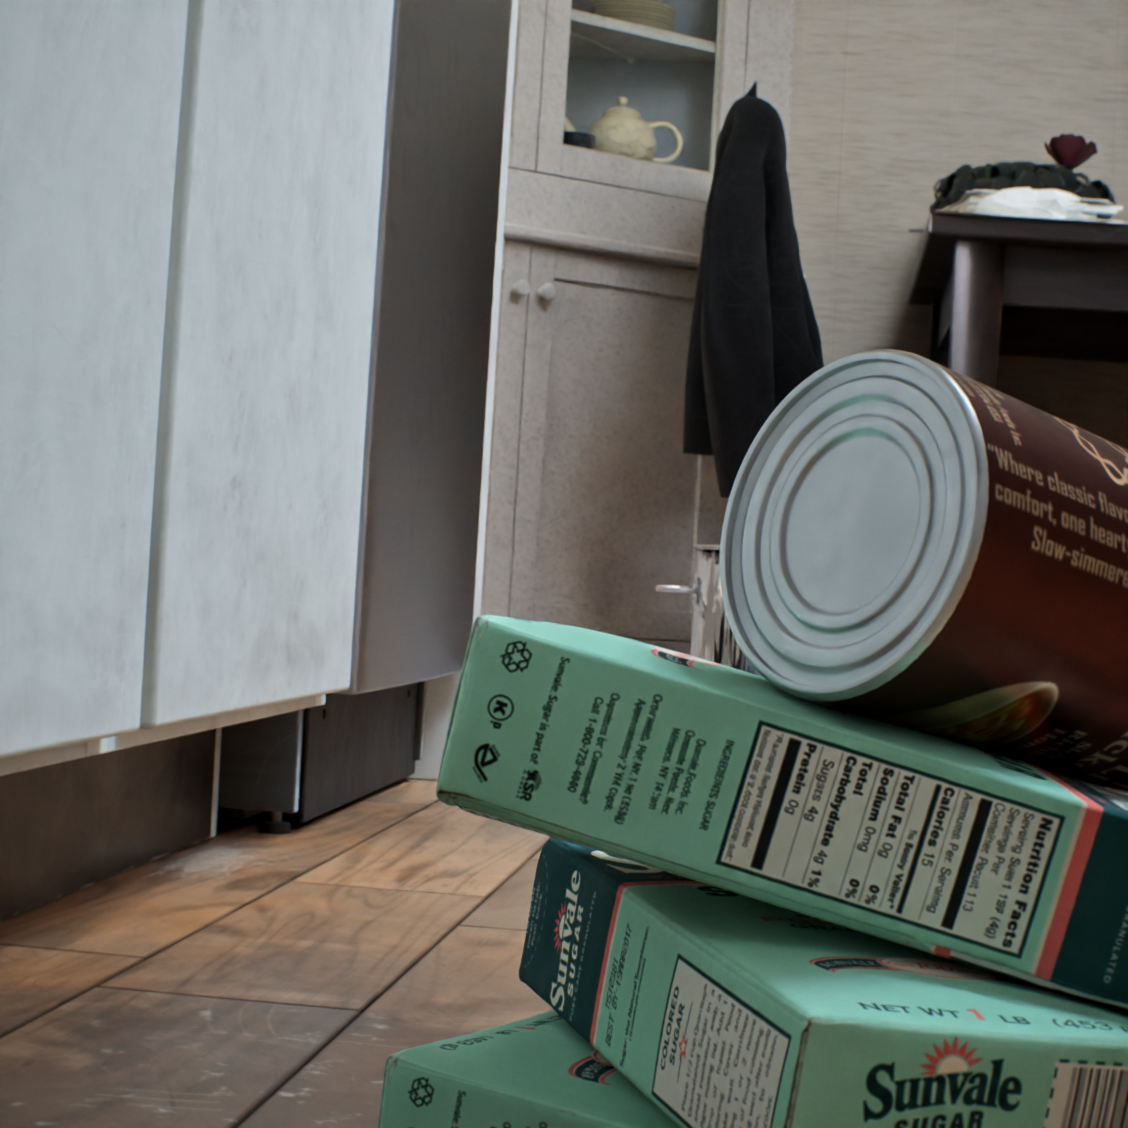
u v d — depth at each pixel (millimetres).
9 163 966
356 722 2062
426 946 1332
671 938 522
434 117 1951
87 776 1458
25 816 1343
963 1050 460
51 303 1033
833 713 518
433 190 1968
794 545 529
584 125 4641
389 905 1486
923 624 495
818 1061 452
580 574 4367
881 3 4599
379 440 1817
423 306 1957
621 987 545
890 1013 461
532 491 4289
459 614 2265
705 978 500
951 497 496
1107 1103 470
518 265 4255
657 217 4432
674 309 4472
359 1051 1028
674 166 4467
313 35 1509
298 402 1538
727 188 3931
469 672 513
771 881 503
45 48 1000
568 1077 547
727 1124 477
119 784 1529
